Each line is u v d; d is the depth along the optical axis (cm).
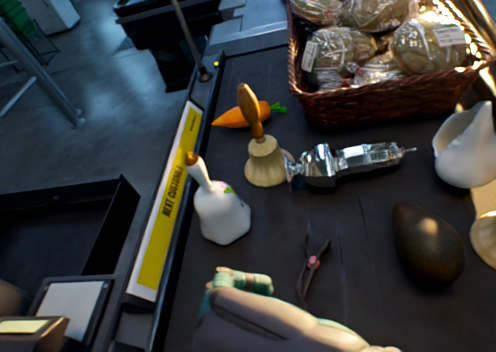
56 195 78.6
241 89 40.1
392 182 44.1
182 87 198.0
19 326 35.3
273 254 41.6
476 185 37.1
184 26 65.0
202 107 64.7
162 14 126.5
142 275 40.0
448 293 33.5
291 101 61.9
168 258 42.4
